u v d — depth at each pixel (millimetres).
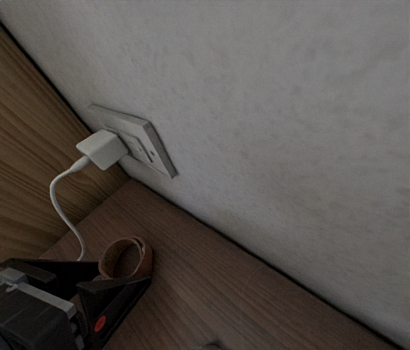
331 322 165
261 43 57
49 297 120
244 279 203
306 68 55
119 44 101
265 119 77
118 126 180
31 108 239
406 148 53
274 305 182
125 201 325
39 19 140
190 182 188
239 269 211
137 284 190
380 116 52
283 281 194
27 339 96
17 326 102
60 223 317
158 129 147
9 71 214
